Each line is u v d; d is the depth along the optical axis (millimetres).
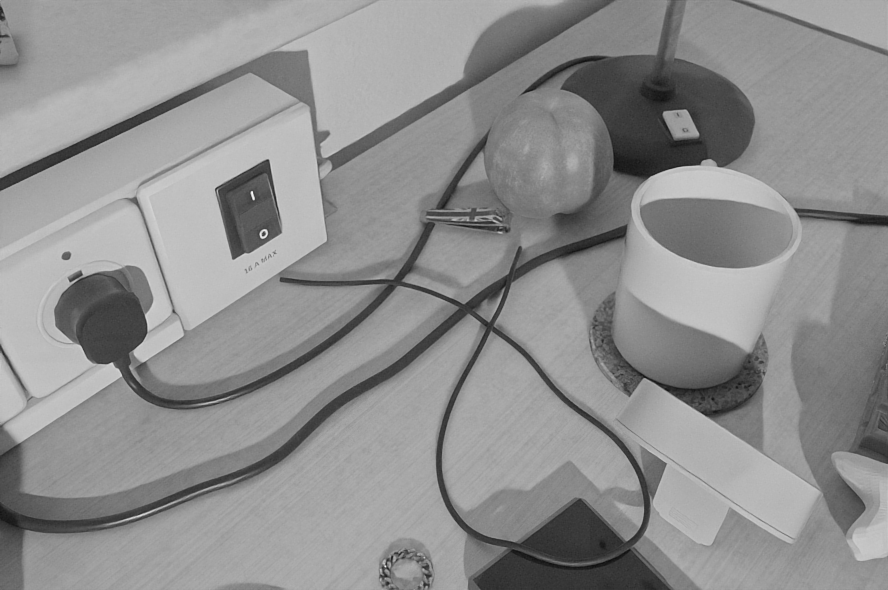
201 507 407
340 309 500
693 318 411
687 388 451
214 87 513
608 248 543
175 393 455
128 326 412
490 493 415
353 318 489
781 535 339
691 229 469
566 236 550
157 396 447
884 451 419
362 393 454
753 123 620
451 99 705
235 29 473
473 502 411
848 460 398
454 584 382
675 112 599
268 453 429
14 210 400
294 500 410
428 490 415
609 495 415
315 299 506
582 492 416
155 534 397
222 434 437
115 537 395
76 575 382
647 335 436
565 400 452
